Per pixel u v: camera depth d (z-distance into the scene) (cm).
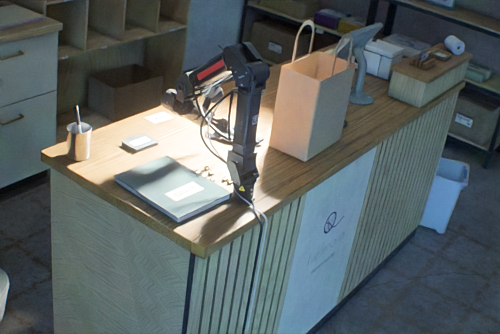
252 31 558.7
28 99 321.1
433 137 312.8
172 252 176.4
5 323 258.3
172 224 176.0
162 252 178.9
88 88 419.1
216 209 185.6
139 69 443.0
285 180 205.5
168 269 179.6
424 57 281.8
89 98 421.2
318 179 211.1
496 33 417.7
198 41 503.7
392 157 271.9
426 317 299.6
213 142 221.4
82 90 420.9
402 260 338.6
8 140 319.9
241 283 198.2
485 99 458.6
